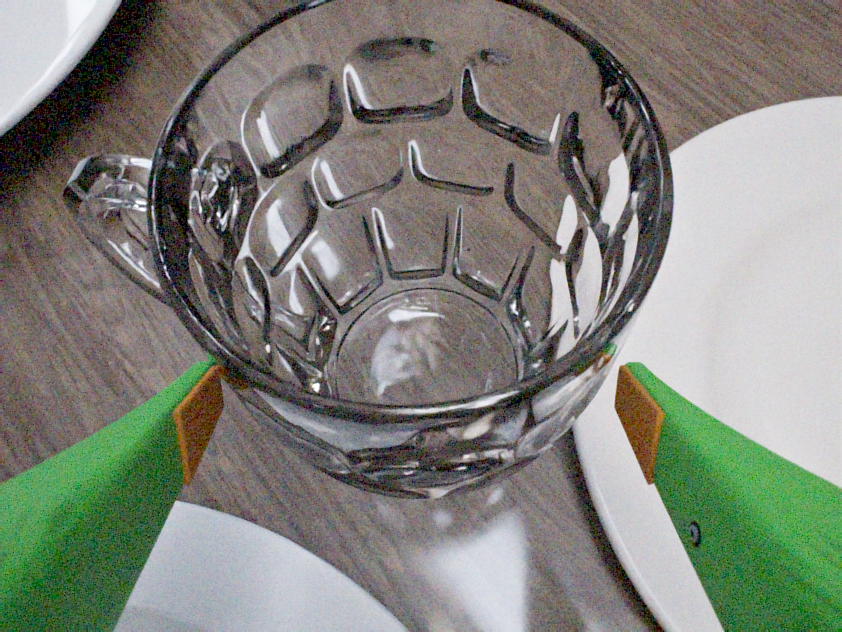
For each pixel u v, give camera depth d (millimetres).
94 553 81
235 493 212
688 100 269
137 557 94
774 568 75
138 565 94
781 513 79
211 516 166
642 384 120
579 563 201
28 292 243
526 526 206
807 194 230
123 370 230
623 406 127
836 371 214
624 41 282
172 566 164
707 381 206
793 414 209
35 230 254
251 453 217
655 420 109
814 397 211
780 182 232
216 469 216
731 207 228
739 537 82
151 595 164
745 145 238
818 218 232
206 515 166
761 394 212
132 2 300
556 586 199
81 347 234
